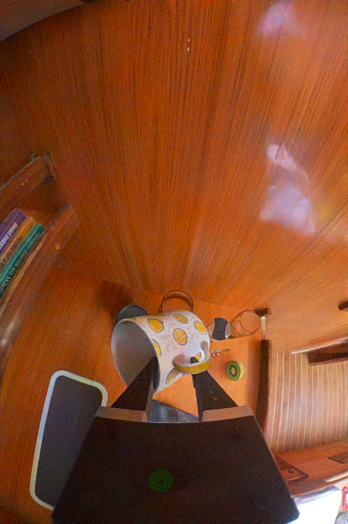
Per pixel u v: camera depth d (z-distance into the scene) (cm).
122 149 18.1
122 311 38.3
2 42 6.3
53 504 13.0
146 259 37.1
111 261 41.2
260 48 7.8
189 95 12.5
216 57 9.3
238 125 13.9
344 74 6.8
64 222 26.4
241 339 44.2
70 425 27.8
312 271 29.1
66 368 36.0
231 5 5.5
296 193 18.0
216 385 11.0
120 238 32.7
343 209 17.4
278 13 5.1
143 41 8.7
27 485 14.5
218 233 26.7
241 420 6.2
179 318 18.3
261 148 15.1
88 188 23.8
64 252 43.0
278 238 24.6
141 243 32.7
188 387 36.6
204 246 29.9
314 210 19.0
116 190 23.4
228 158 16.9
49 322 42.2
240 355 41.6
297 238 23.6
